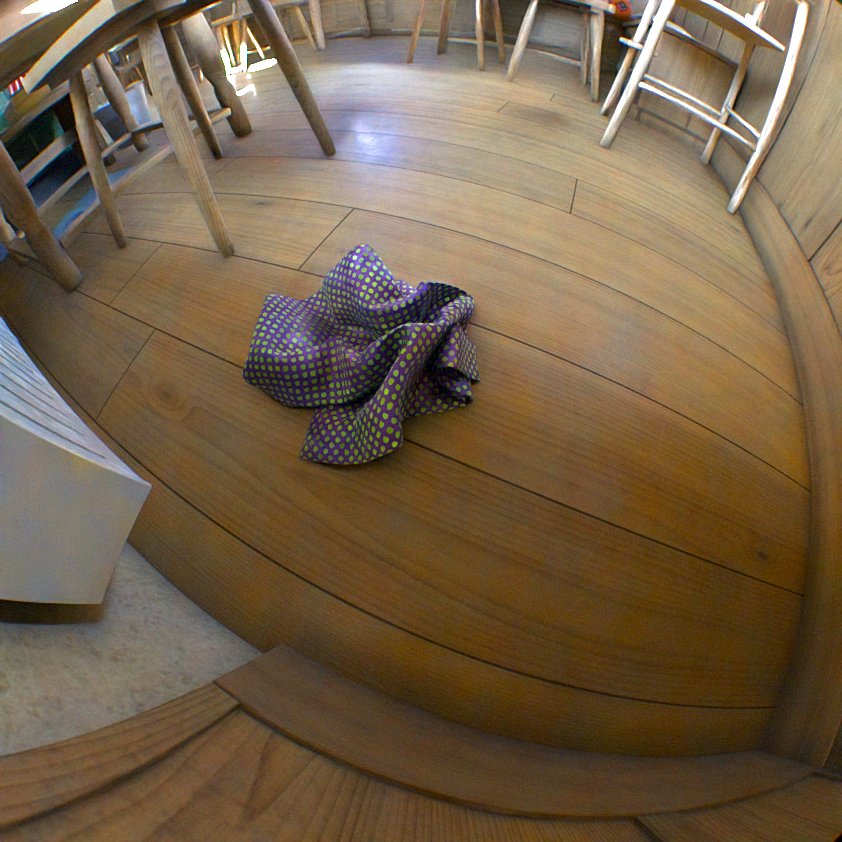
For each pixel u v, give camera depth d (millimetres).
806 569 248
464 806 119
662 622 260
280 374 329
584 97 931
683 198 591
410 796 121
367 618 282
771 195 452
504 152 615
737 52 391
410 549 307
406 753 163
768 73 284
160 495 328
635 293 436
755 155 417
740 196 533
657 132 828
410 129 672
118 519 145
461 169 574
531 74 1060
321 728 159
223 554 304
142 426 364
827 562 212
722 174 699
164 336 421
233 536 312
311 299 413
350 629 277
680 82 607
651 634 257
